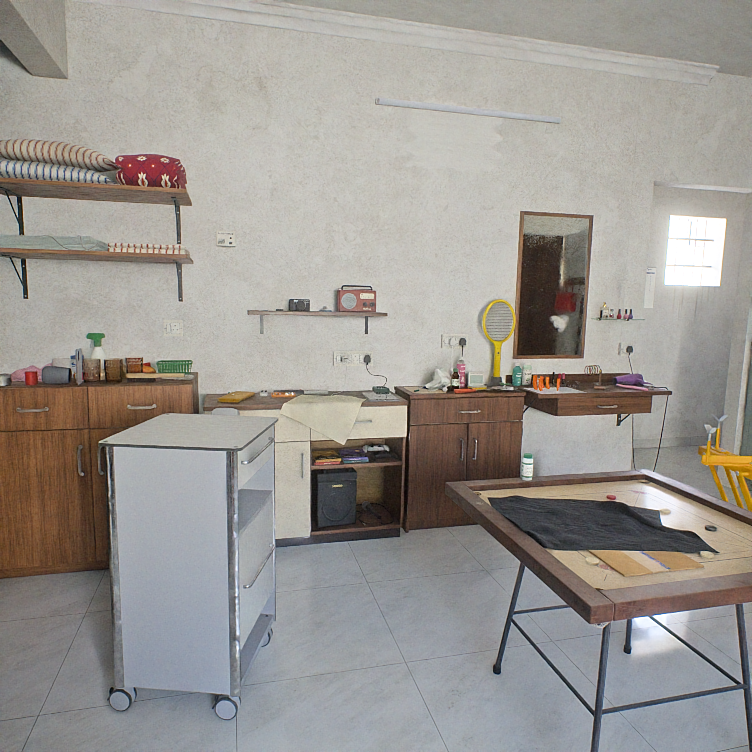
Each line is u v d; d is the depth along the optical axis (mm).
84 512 2601
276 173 3055
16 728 1709
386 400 2978
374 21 3010
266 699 1852
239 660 1721
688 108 3612
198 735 1694
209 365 3106
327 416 2896
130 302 2965
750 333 3972
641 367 5111
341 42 3046
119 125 2842
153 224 2941
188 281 3021
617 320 3696
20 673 1957
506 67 3286
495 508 1836
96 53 2775
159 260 2780
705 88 3622
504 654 2112
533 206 3444
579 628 2291
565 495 1978
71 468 2561
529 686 1938
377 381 3353
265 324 3150
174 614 1721
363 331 3291
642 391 3350
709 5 2826
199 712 1788
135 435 1749
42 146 2469
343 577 2678
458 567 2801
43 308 2870
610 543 1571
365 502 3298
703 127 3657
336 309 3235
